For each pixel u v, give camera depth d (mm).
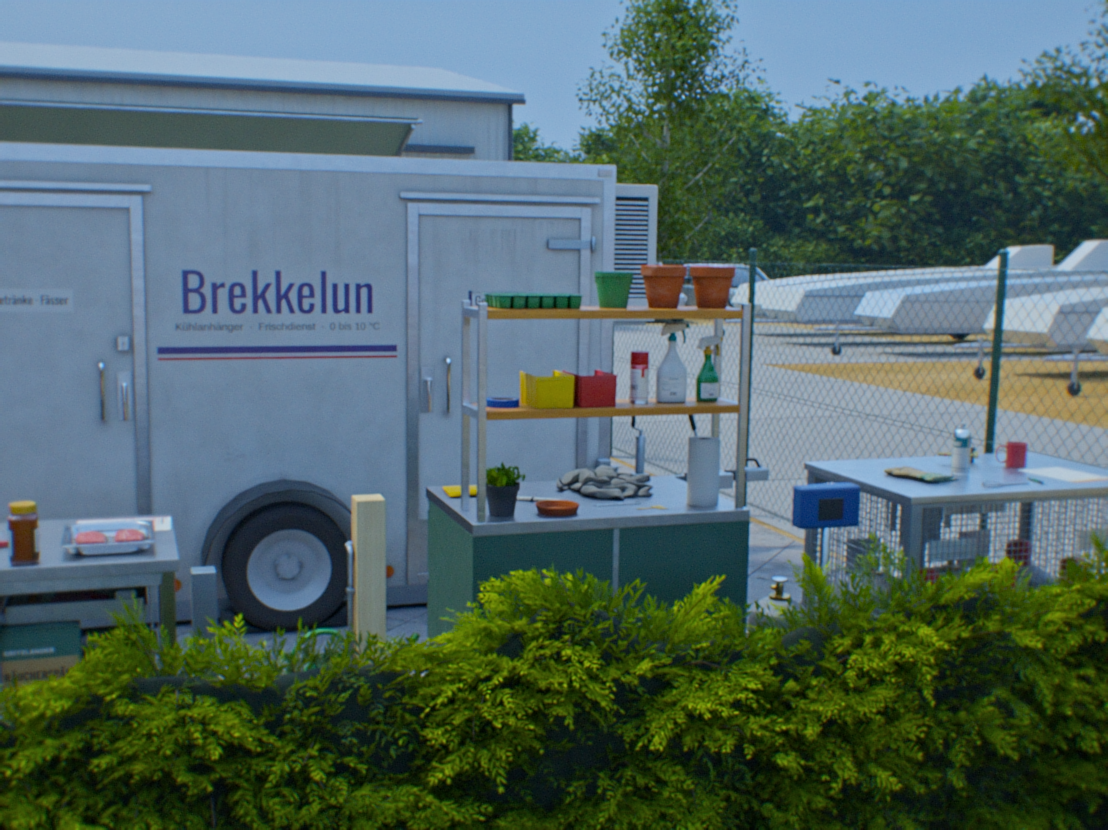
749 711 3487
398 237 6084
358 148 9757
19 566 3664
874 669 3555
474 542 4090
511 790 3276
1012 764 3778
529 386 4196
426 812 3154
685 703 3377
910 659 3392
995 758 3698
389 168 6026
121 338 5719
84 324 5694
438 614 4579
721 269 4291
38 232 5586
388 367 6149
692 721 3408
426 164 6079
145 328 5766
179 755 3002
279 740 3078
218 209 5810
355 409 6125
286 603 5925
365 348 6101
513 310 4042
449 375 6187
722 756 3420
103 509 5820
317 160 5918
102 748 2955
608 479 4610
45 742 2914
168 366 5829
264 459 6020
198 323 5847
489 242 6226
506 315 4037
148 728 2956
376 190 6023
